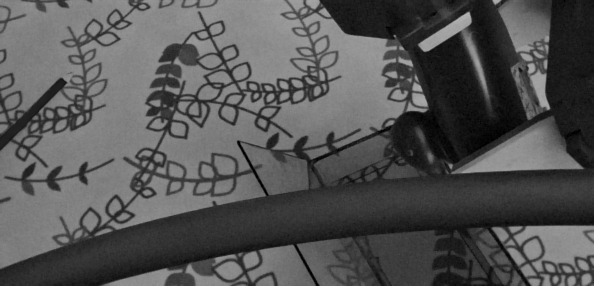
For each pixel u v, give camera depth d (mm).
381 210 85
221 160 760
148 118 789
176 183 748
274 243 90
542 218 80
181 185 746
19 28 860
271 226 88
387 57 821
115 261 92
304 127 777
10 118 795
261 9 861
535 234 707
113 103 800
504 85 345
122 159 764
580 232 706
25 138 781
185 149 768
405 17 232
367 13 233
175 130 780
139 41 843
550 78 303
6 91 813
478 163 336
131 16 863
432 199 84
